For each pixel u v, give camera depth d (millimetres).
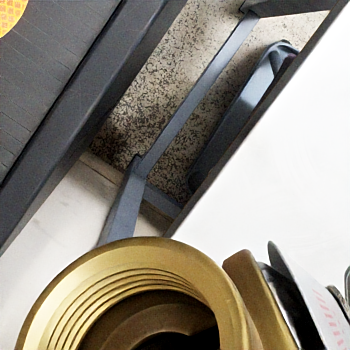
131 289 85
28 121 305
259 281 82
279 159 310
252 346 67
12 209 308
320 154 309
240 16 1122
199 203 317
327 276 326
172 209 1062
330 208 316
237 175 312
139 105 1166
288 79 301
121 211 828
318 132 306
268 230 320
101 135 1182
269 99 312
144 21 284
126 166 1198
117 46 287
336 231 319
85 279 79
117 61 289
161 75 1151
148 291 86
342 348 78
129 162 1196
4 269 624
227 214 318
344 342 80
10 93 302
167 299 88
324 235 320
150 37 500
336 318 82
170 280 80
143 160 1040
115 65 289
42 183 305
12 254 661
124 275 81
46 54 296
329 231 320
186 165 1196
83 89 292
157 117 1172
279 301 81
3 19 292
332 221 318
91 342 86
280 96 302
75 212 884
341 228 319
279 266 102
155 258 77
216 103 1164
